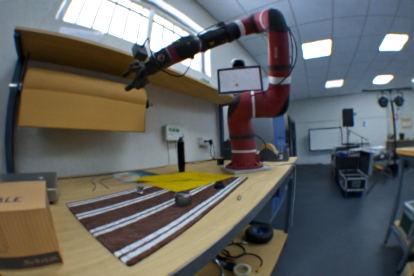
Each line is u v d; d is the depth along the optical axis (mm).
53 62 499
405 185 1364
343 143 4792
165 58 505
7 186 115
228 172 776
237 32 637
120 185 521
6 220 58
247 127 781
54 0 420
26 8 283
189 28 1552
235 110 744
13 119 352
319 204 1952
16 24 270
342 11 1223
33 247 78
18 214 75
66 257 117
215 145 1657
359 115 4347
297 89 4712
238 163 784
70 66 587
